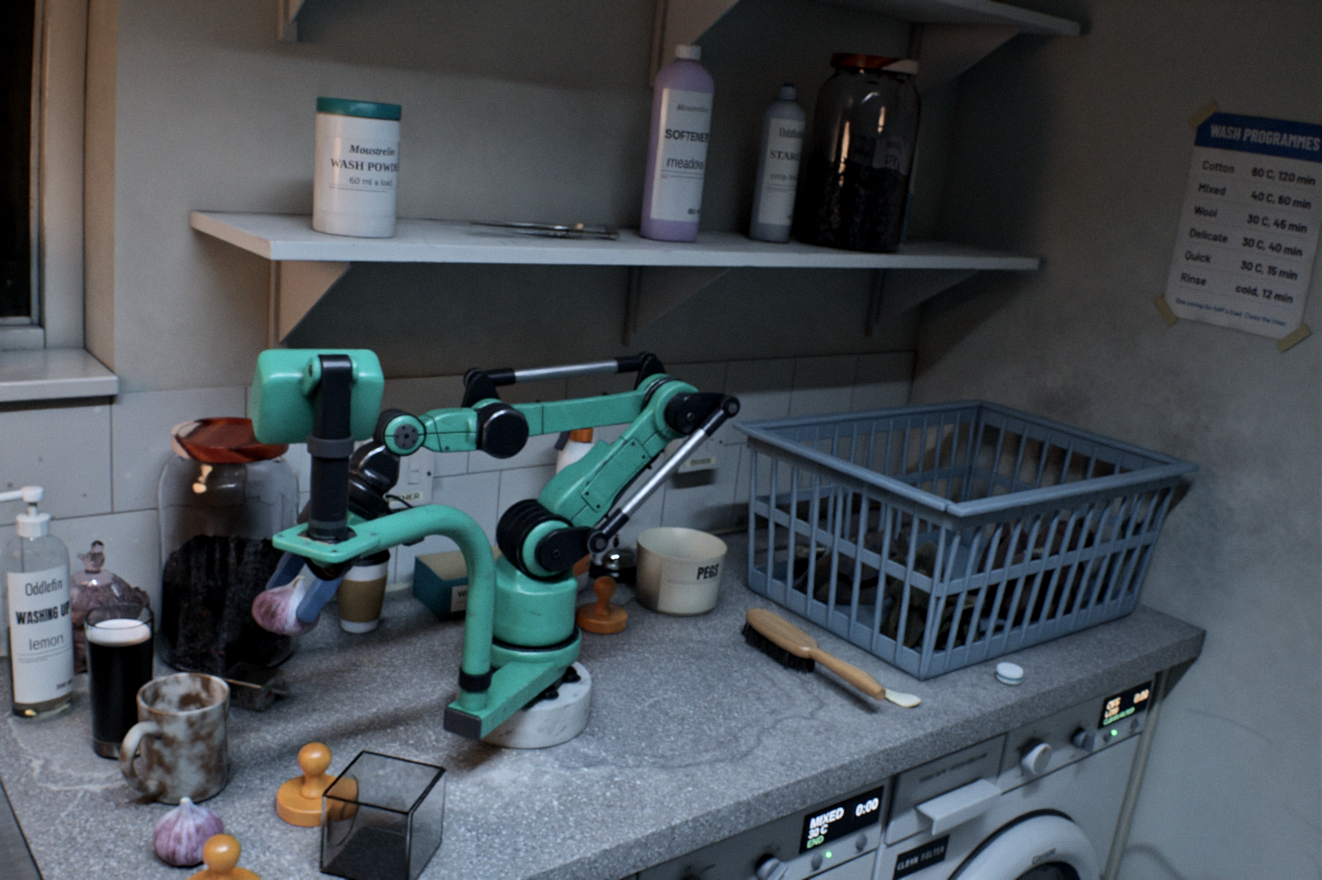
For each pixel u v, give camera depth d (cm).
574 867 107.1
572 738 126.7
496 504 166.8
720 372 186.3
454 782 116.7
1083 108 185.5
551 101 156.0
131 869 98.2
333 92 138.1
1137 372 182.1
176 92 127.6
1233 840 174.8
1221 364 171.6
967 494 200.7
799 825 134.1
